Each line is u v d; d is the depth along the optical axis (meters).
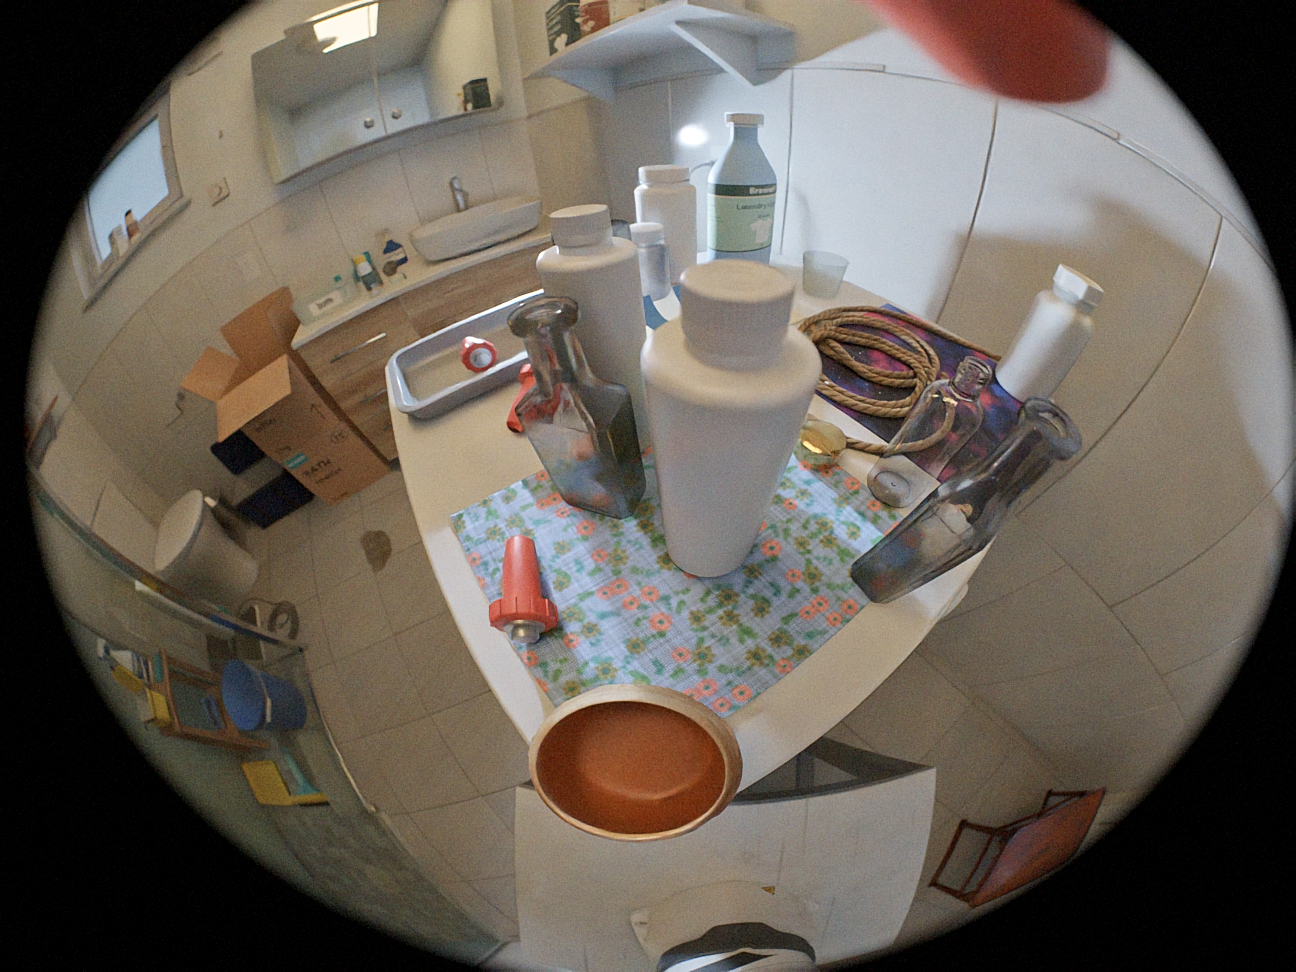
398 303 0.918
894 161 0.339
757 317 0.080
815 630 0.179
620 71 0.555
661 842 0.175
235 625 0.503
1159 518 0.196
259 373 0.732
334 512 1.179
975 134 0.225
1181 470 0.159
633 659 0.175
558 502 0.249
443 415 0.320
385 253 1.006
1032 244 0.261
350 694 0.683
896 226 0.405
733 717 0.149
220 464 0.975
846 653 0.168
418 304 0.962
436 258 0.950
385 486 1.272
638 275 0.177
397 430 0.310
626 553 0.221
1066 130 0.125
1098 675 0.270
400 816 0.397
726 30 0.289
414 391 0.344
